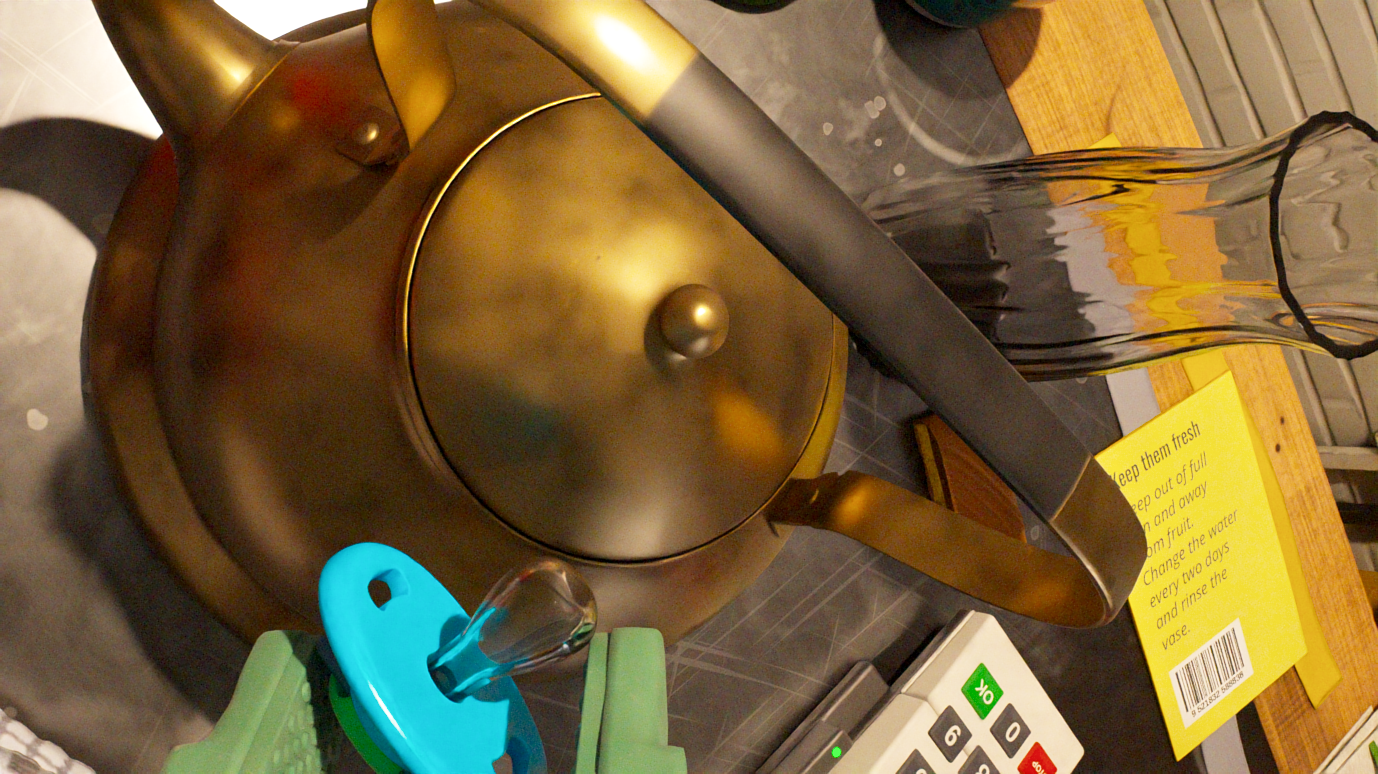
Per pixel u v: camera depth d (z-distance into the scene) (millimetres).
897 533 306
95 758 392
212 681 410
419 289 281
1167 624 588
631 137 297
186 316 319
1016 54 557
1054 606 278
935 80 538
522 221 283
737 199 204
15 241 386
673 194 292
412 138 267
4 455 383
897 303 215
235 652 413
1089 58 576
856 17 522
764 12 503
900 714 489
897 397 526
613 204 287
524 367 280
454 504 297
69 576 391
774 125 207
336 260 296
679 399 287
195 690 407
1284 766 628
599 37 196
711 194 204
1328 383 1598
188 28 323
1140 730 584
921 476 531
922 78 535
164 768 181
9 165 385
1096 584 242
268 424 302
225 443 311
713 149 202
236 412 306
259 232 304
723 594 352
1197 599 596
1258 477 615
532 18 195
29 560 386
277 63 336
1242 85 1489
